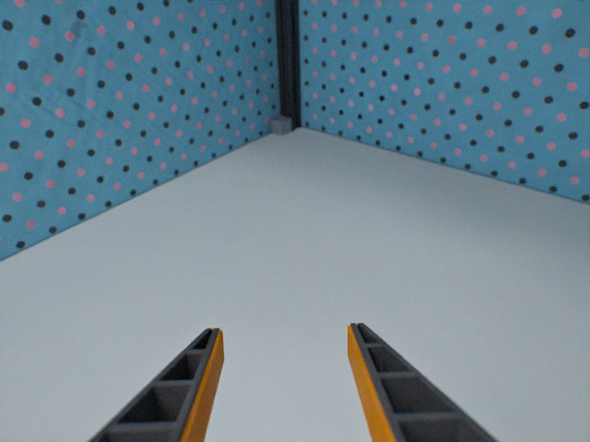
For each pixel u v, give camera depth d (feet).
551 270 1.922
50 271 2.048
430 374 1.489
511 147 2.497
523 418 1.341
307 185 2.678
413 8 2.497
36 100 2.004
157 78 2.463
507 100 2.393
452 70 2.515
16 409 1.433
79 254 2.154
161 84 2.498
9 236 2.120
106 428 0.281
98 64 2.172
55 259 2.127
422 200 2.474
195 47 2.594
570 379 1.452
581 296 1.779
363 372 0.349
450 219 2.298
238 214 2.419
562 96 2.210
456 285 1.863
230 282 1.933
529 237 2.136
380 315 1.731
